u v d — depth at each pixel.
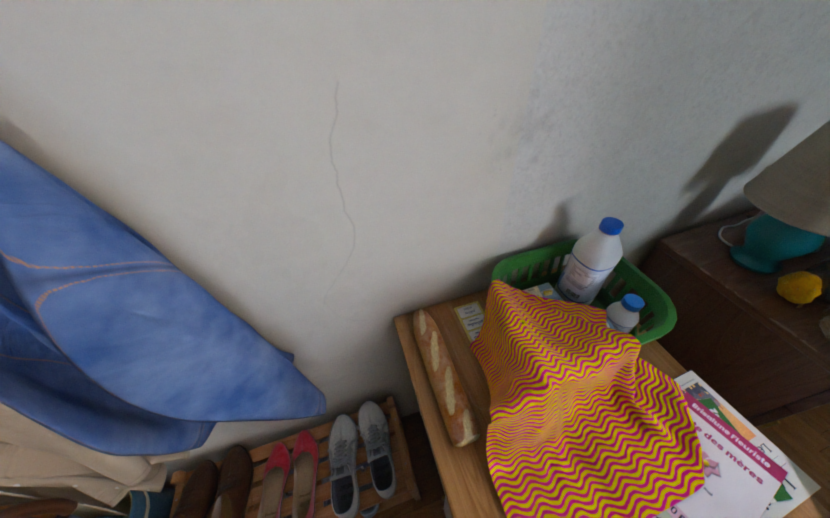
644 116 0.529
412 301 0.708
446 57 0.363
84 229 0.281
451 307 0.735
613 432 0.514
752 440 0.494
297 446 0.923
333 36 0.315
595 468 0.483
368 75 0.351
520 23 0.363
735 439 0.495
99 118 0.303
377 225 0.513
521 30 0.368
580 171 0.576
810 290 0.630
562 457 0.495
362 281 0.602
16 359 0.341
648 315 0.960
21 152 0.302
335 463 0.838
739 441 0.493
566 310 0.634
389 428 0.967
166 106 0.313
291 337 0.659
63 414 0.334
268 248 0.476
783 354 0.653
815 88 0.623
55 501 0.532
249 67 0.312
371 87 0.361
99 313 0.288
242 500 0.833
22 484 0.496
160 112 0.315
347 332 0.714
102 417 0.394
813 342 0.601
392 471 0.828
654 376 0.568
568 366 0.468
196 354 0.383
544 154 0.519
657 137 0.577
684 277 0.817
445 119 0.418
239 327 0.443
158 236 0.407
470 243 0.625
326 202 0.451
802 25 0.498
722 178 0.756
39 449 0.500
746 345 0.717
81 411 0.364
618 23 0.400
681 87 0.510
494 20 0.352
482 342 0.635
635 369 0.578
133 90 0.296
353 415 1.003
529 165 0.525
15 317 0.276
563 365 0.466
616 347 0.499
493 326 0.591
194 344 0.378
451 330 0.689
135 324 0.316
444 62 0.367
